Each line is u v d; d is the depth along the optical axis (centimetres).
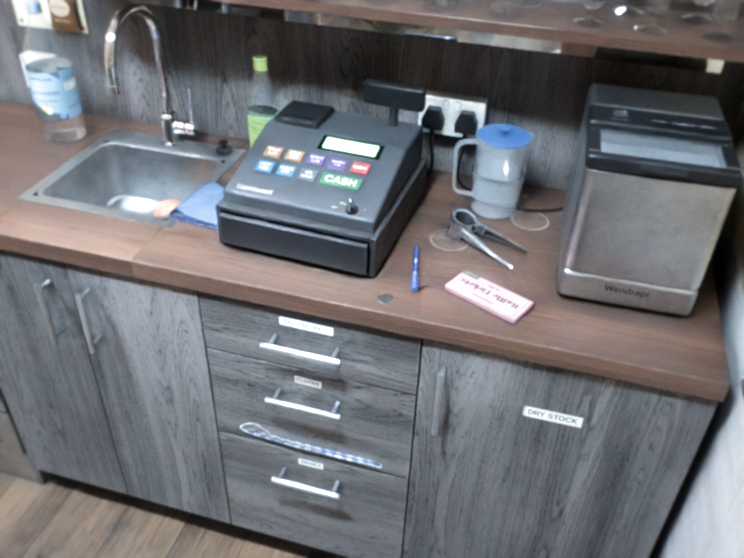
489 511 152.9
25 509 199.1
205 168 174.9
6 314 161.6
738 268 134.2
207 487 178.7
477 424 139.0
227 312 141.0
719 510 117.8
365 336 134.2
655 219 118.4
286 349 136.6
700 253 119.9
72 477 194.8
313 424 153.1
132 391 164.7
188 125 173.6
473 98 158.4
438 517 159.1
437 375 134.6
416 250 143.0
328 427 152.2
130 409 169.0
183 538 193.2
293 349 136.7
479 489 149.8
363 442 151.8
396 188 140.3
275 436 158.8
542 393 129.8
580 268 127.3
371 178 137.3
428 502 157.1
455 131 159.2
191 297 141.5
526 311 128.6
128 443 177.5
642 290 126.7
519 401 132.5
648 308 128.7
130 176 182.7
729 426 121.2
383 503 161.9
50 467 195.1
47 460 193.4
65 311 155.1
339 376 142.3
